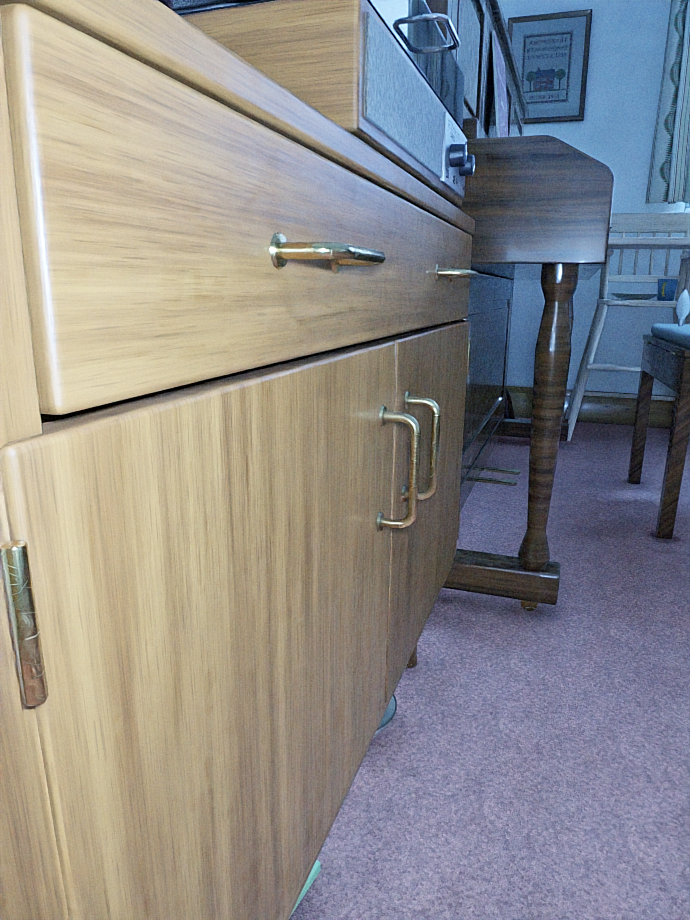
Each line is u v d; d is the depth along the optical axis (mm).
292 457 347
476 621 1164
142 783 240
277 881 387
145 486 225
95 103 183
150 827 248
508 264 1076
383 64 463
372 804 744
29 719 191
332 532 422
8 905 221
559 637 1111
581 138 2689
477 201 1034
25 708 190
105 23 184
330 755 466
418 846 686
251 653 321
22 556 172
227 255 262
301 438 356
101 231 192
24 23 158
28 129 164
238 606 303
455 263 748
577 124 2681
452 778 785
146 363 219
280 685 362
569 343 1063
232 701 306
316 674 419
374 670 566
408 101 534
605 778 785
